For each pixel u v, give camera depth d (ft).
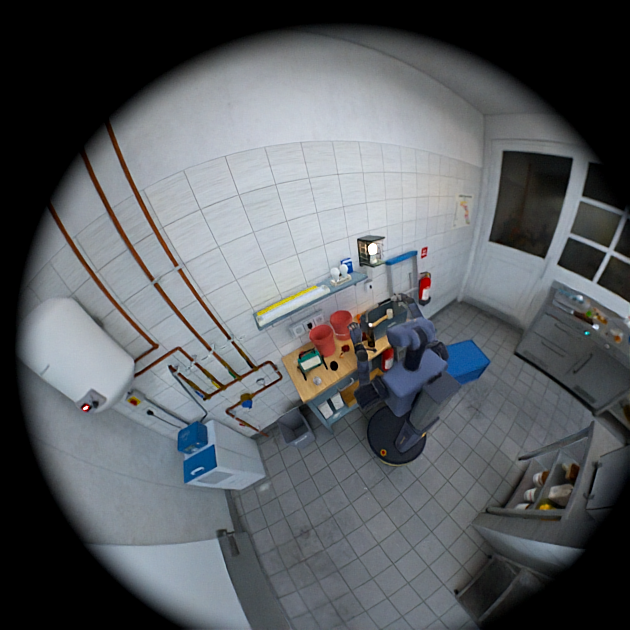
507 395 4.893
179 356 2.816
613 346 2.081
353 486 4.184
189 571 1.345
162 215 1.595
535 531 1.133
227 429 4.336
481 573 1.602
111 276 1.497
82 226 0.888
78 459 1.032
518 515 1.810
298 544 3.186
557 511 1.082
